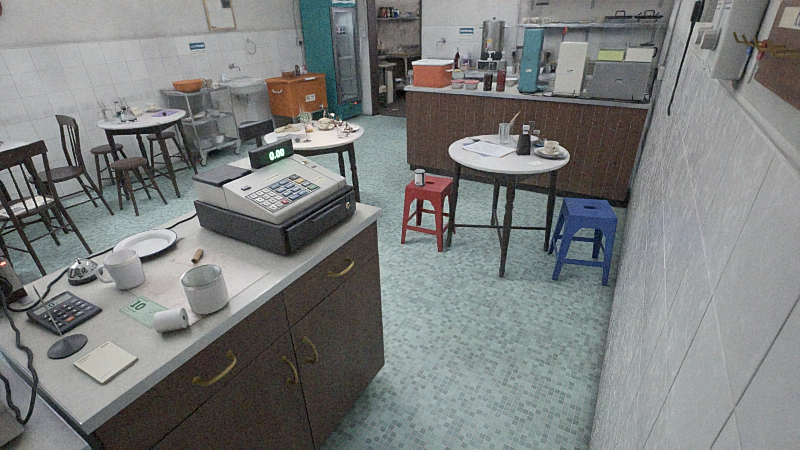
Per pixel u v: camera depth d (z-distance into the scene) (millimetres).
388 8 7640
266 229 1165
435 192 2709
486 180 3997
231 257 1188
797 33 417
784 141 424
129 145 4314
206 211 1296
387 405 1752
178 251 1230
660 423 611
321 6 5705
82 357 834
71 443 721
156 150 4582
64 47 3624
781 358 308
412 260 2787
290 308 1165
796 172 367
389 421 1682
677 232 874
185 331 911
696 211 742
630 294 1490
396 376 1893
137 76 4226
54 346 863
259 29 5429
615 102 3094
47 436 734
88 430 715
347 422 1682
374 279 1579
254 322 1048
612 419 1119
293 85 5435
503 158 2402
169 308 982
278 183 1271
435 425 1660
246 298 1015
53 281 1089
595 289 2446
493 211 3090
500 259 2537
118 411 758
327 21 5760
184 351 860
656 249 1122
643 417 738
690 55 1462
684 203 877
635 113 3071
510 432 1623
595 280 2528
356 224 1363
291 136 2914
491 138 2792
